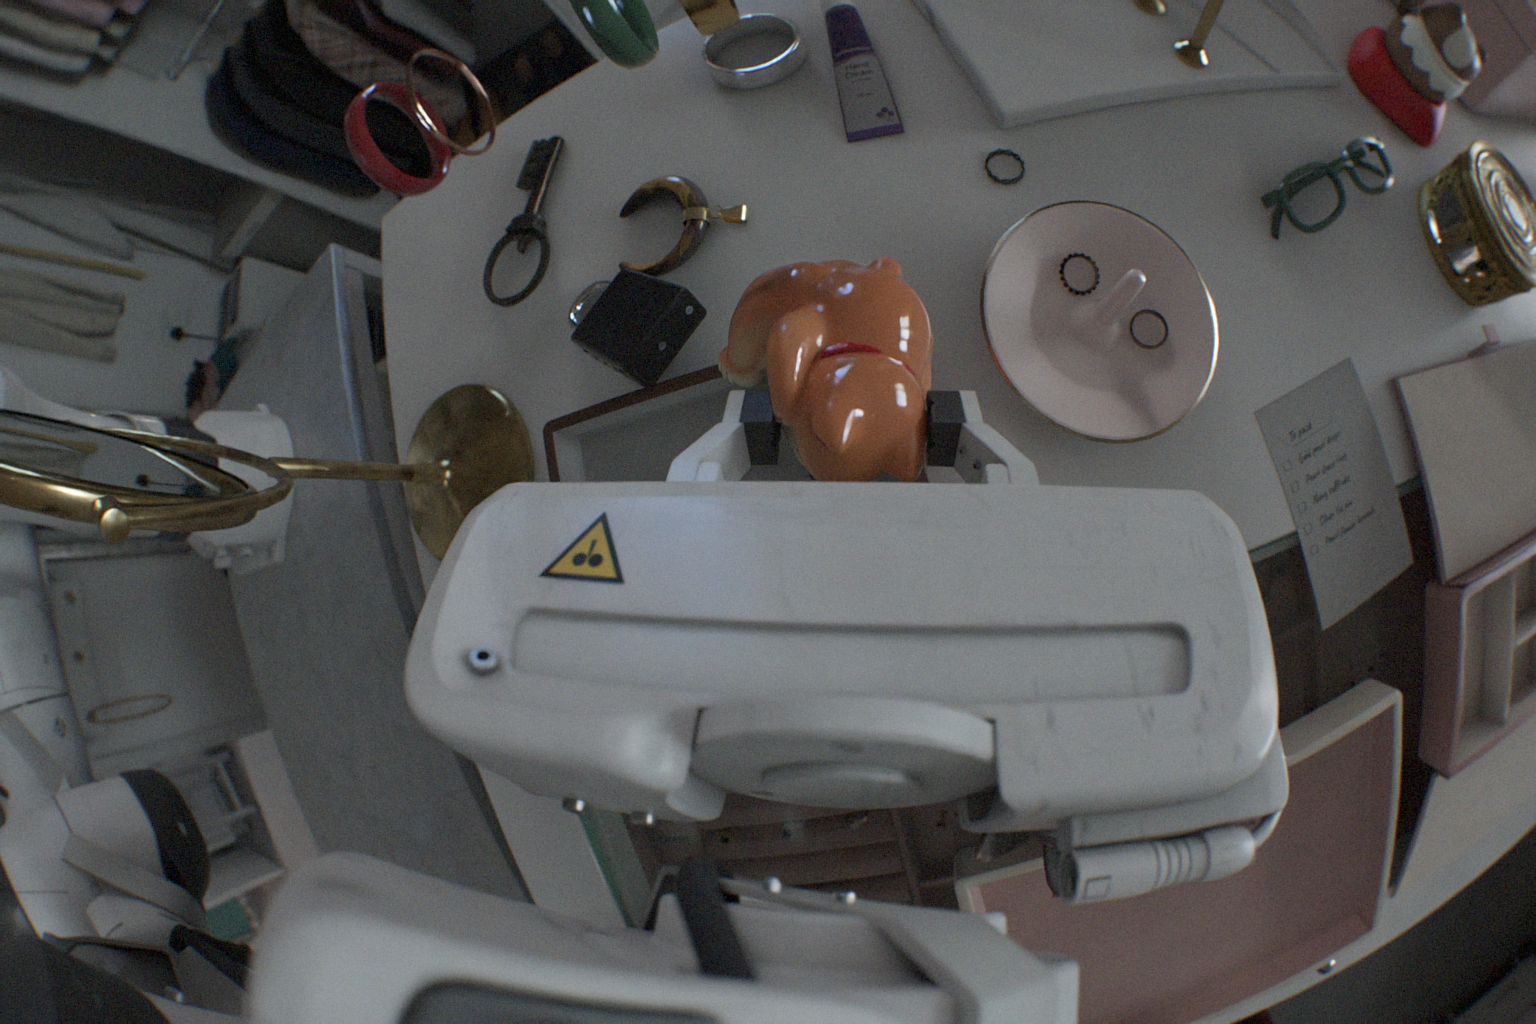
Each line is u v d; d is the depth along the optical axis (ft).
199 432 1.162
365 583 1.346
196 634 3.690
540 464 1.069
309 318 1.449
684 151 0.968
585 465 1.015
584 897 1.086
